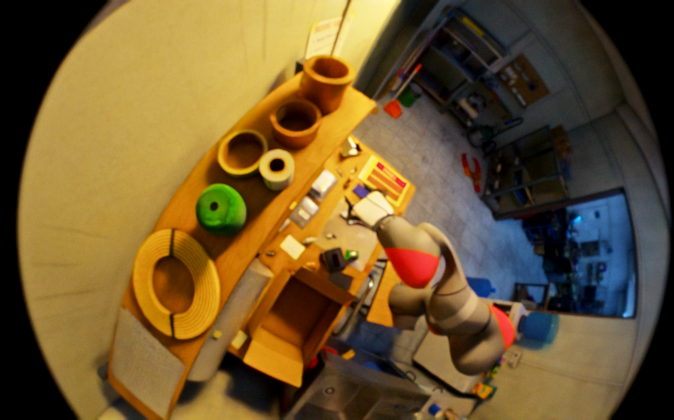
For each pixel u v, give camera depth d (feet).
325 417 2.789
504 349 1.179
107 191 0.448
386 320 3.708
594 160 3.053
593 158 3.107
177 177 0.982
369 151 3.638
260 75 1.044
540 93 4.593
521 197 6.386
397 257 1.505
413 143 7.304
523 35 2.947
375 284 6.044
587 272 8.605
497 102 6.371
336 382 3.296
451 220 7.367
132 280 0.707
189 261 0.836
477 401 3.617
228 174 0.992
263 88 1.201
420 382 4.082
